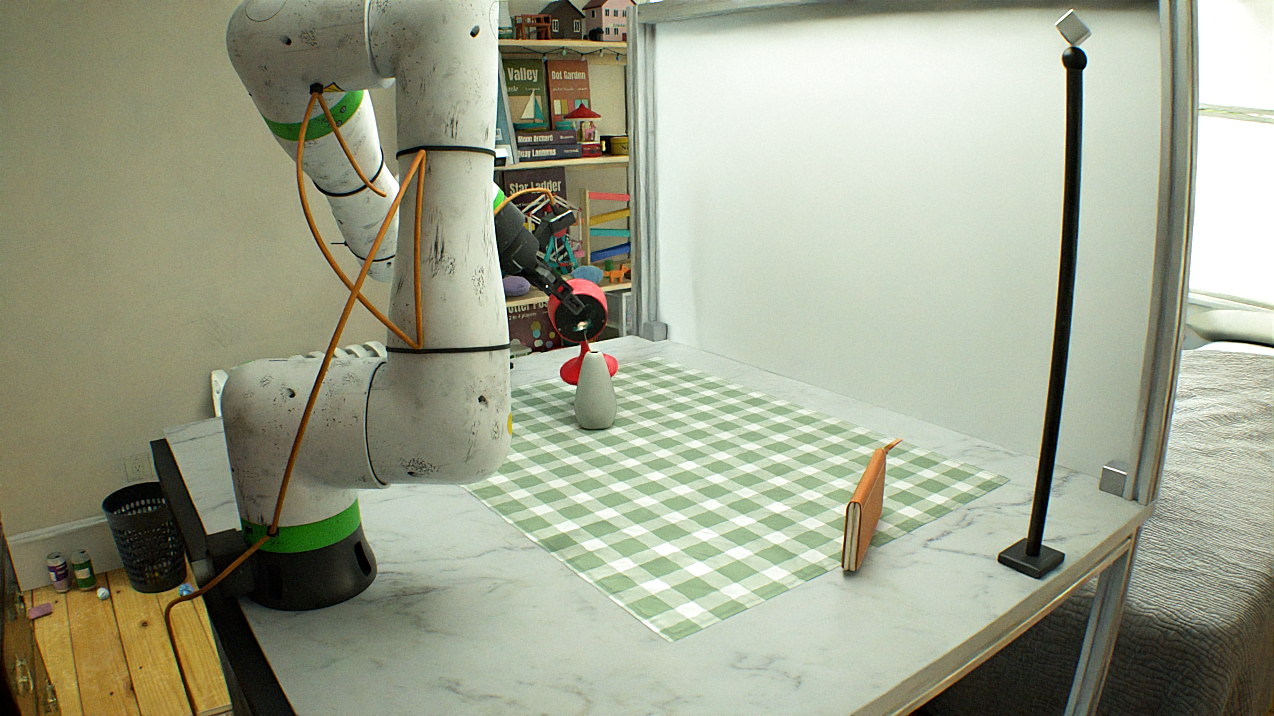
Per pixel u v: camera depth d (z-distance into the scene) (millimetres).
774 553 999
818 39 1441
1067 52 782
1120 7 984
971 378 1318
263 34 807
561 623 868
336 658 800
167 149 2402
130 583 2449
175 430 1424
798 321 1614
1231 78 2630
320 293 2807
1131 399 1092
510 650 822
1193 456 1962
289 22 805
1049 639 1467
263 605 886
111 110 2266
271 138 2593
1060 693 1464
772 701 736
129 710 1849
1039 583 895
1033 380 1224
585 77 3108
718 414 1467
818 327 1575
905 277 1393
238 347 2676
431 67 813
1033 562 918
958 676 838
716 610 885
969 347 1312
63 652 2051
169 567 2414
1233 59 2604
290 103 875
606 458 1291
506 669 791
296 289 2754
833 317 1540
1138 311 1062
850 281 1492
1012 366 1251
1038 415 1226
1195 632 1252
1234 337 2637
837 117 1444
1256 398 2244
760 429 1393
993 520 1051
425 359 828
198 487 1190
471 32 820
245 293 2654
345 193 1063
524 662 802
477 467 860
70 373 2355
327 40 809
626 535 1053
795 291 1606
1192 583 1393
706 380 1651
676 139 1806
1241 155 2673
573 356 1834
